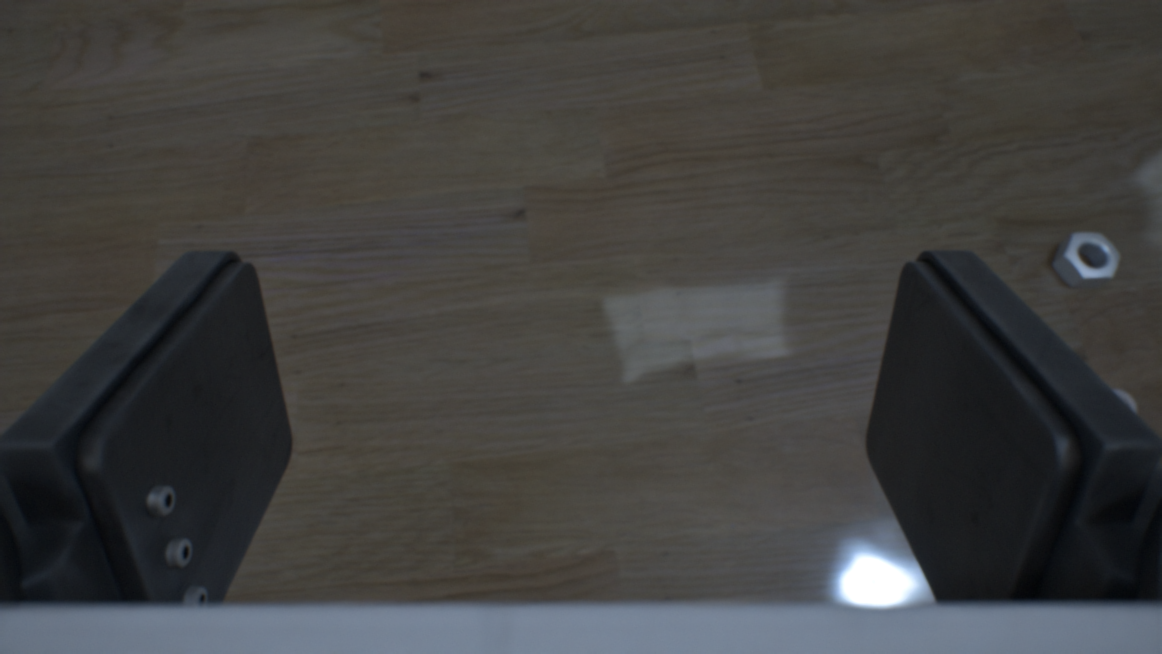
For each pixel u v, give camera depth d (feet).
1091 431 0.213
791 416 1.542
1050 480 0.221
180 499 0.261
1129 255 1.669
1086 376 0.236
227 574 0.296
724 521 1.468
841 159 1.758
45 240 1.687
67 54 1.870
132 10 1.919
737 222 1.700
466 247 1.678
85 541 0.221
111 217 1.707
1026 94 1.823
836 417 1.541
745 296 1.636
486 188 1.732
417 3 1.924
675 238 1.685
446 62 1.858
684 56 1.863
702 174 1.744
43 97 1.825
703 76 1.842
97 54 1.870
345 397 1.557
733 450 1.517
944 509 0.285
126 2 1.929
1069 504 0.224
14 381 1.570
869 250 1.674
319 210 1.712
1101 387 0.231
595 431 1.531
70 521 0.221
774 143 1.773
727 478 1.497
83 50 1.875
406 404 1.552
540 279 1.651
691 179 1.739
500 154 1.764
